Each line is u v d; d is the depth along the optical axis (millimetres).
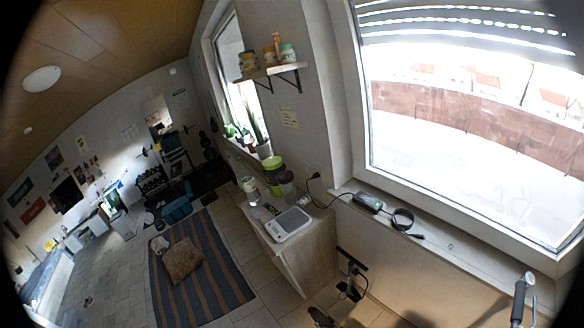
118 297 1090
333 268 1191
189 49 2408
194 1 965
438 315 481
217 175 3326
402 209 608
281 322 1041
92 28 402
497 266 248
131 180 2865
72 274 1152
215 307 1177
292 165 1107
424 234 504
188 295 1282
